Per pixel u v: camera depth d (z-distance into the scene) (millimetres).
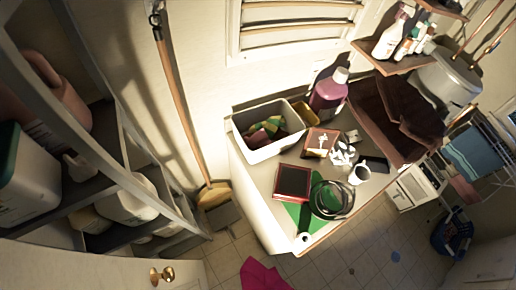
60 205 259
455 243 1749
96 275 262
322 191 835
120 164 338
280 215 745
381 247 1663
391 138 930
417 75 1388
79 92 357
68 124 177
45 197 223
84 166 279
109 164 270
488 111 1381
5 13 79
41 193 214
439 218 1974
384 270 1554
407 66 875
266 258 1417
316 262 1483
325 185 836
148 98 516
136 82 452
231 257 1358
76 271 216
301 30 645
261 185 789
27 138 205
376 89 1119
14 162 165
